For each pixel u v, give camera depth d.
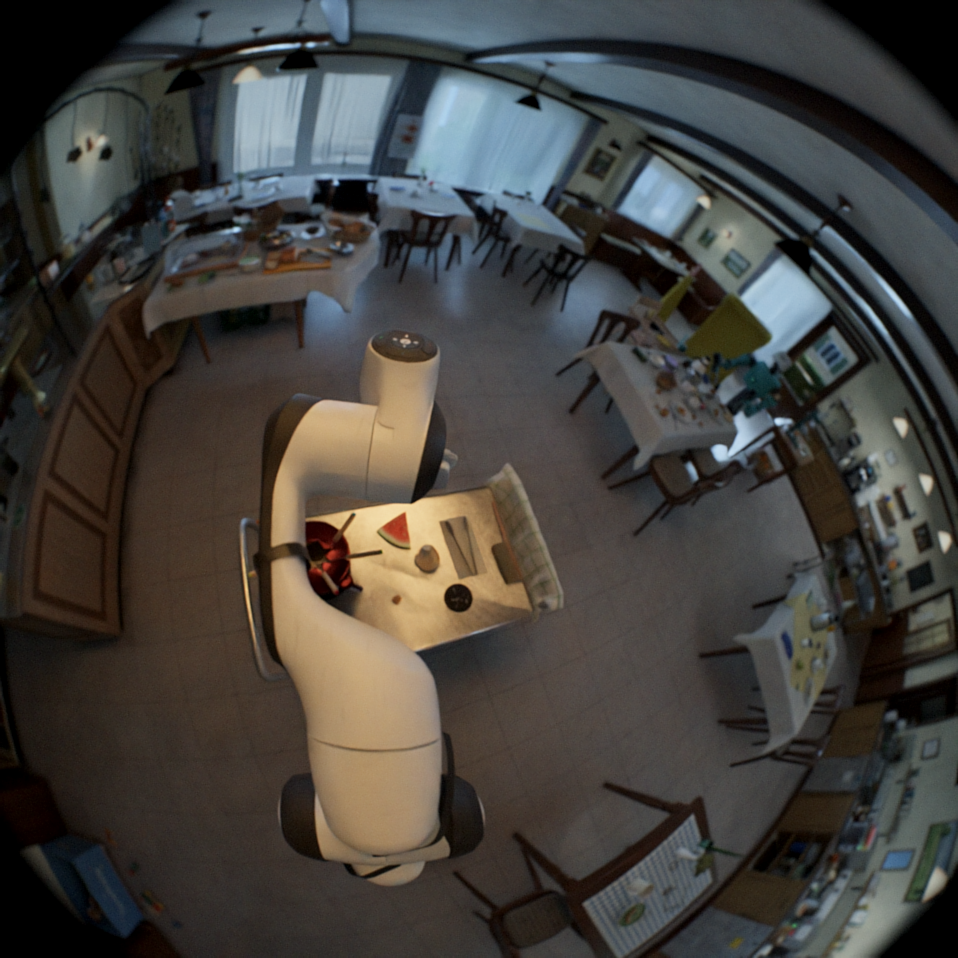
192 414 1.674
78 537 0.758
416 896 0.943
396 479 0.298
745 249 4.127
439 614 0.959
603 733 1.736
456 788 0.255
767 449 4.297
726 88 0.445
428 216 2.311
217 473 1.616
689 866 0.793
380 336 0.300
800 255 1.115
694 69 0.434
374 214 2.480
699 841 0.872
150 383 1.498
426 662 1.634
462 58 1.662
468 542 1.084
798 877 0.773
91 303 0.766
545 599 1.017
